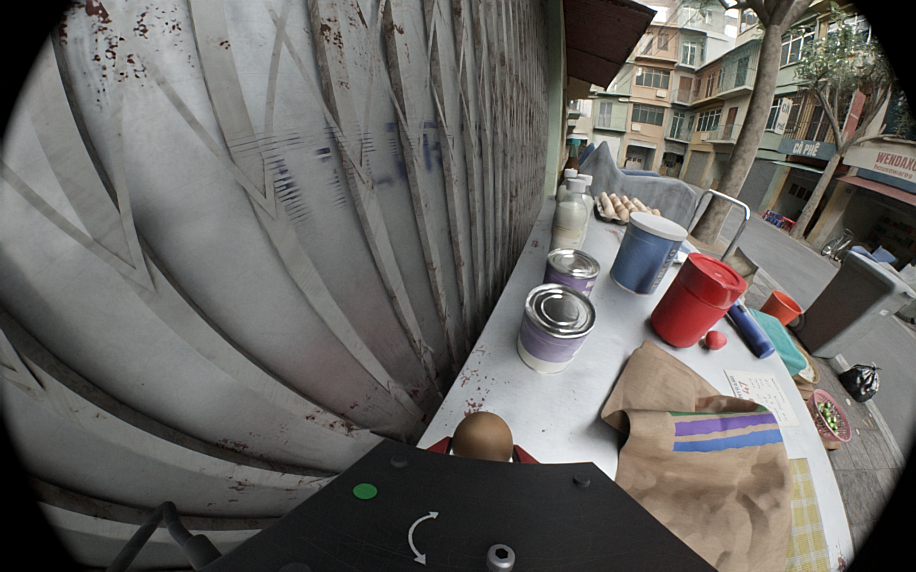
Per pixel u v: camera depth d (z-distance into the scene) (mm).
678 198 1547
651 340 205
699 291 142
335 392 232
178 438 53
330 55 102
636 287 273
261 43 62
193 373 80
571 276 219
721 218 1529
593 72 2640
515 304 297
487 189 530
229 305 110
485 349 238
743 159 998
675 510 54
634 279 271
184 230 70
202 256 86
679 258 314
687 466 68
